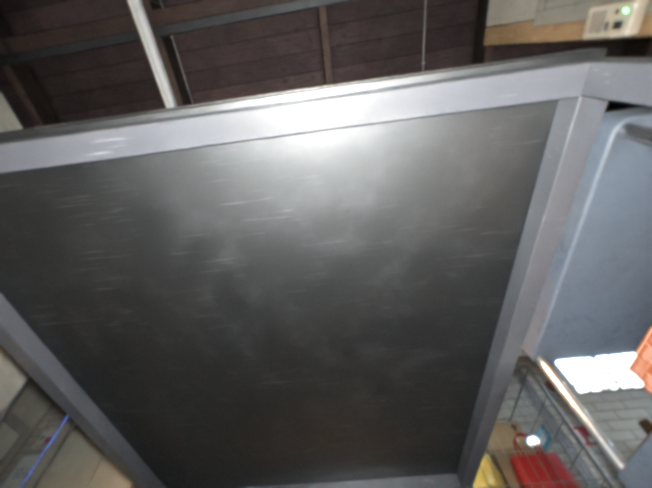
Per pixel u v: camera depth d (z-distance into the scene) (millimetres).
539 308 823
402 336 785
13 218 602
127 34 2144
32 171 553
